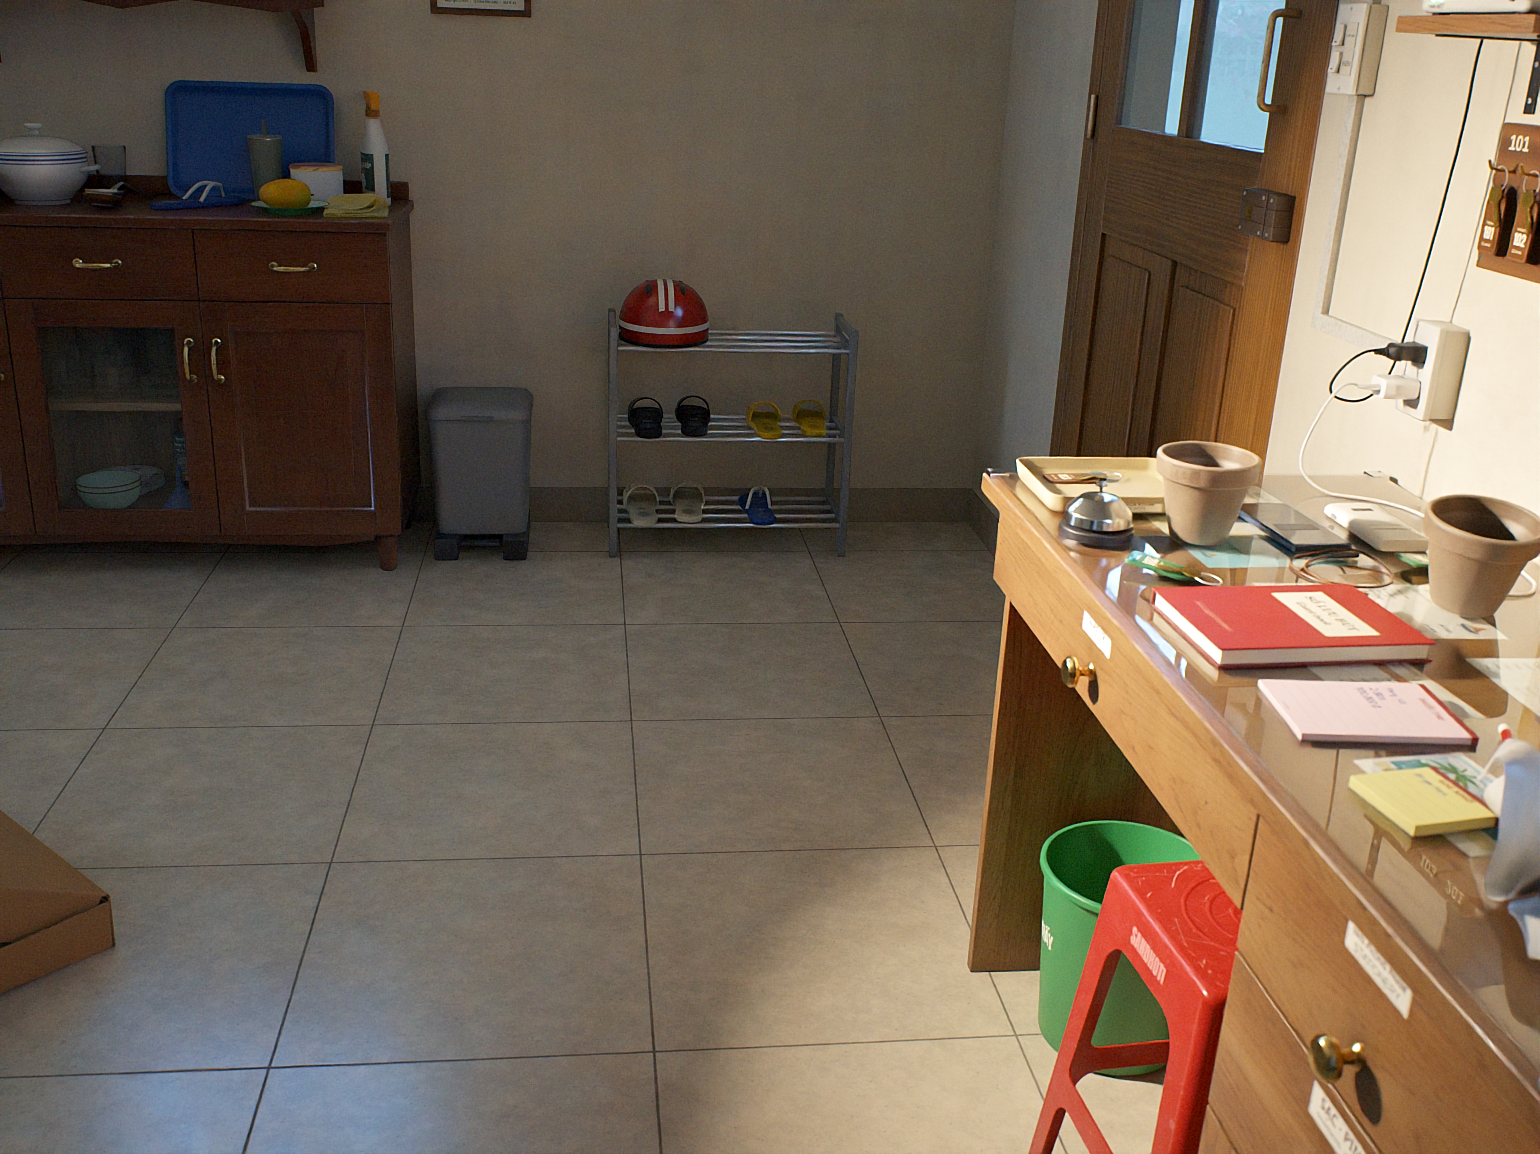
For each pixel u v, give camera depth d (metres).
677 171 3.719
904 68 3.696
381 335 3.343
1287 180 2.251
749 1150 1.771
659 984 2.074
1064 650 1.642
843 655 3.213
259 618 3.277
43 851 2.160
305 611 3.326
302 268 3.231
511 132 3.638
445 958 2.111
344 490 3.460
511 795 2.568
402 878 2.304
